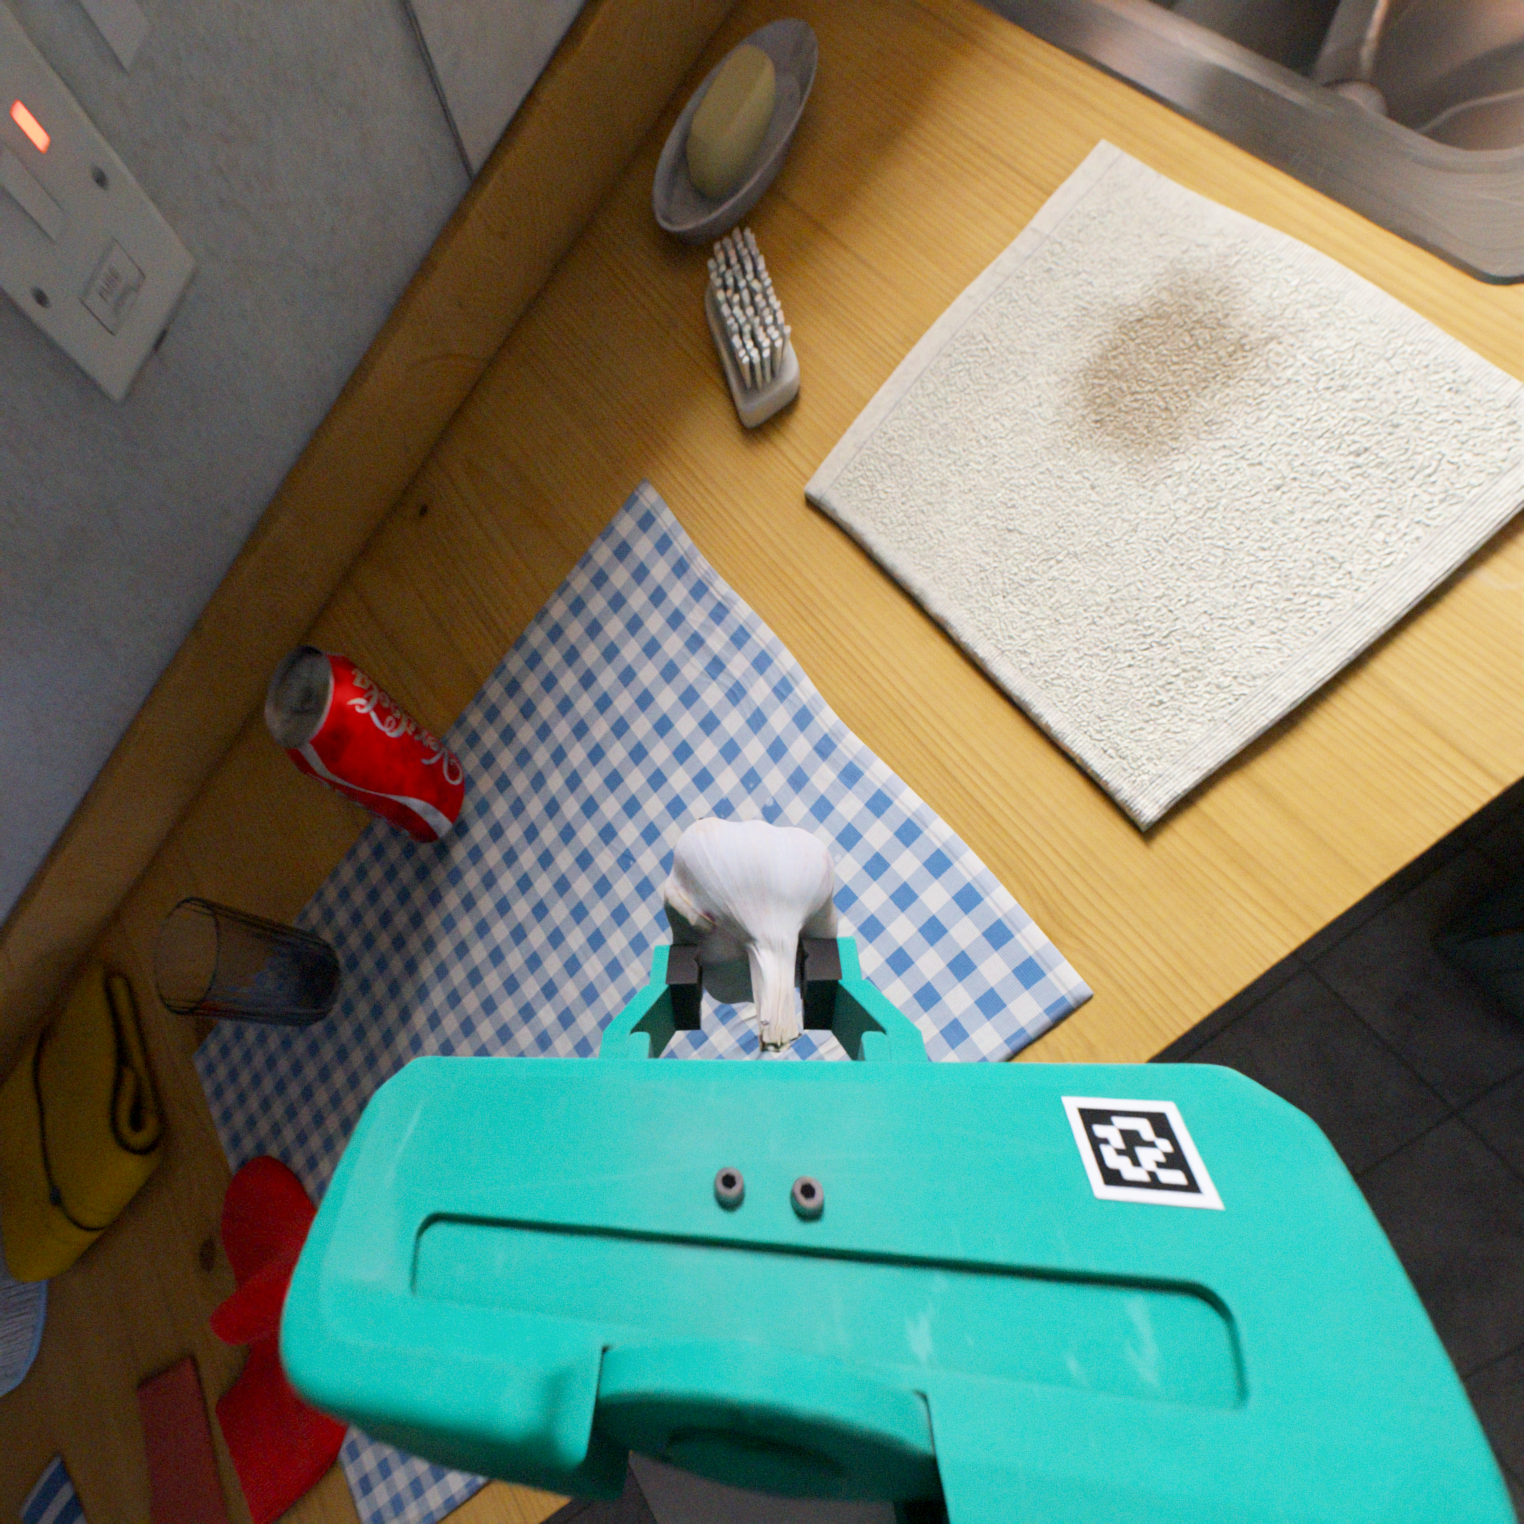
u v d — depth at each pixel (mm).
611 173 393
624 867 357
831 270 338
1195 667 258
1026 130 305
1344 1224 86
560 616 387
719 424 357
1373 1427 72
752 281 328
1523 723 224
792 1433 81
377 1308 106
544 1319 102
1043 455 287
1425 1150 837
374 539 458
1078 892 272
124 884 532
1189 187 276
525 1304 107
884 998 140
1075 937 271
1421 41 368
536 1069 138
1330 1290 81
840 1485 90
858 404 326
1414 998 852
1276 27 396
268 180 321
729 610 344
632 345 384
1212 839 256
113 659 428
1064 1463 76
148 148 291
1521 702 224
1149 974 260
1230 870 253
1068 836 275
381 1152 130
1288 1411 75
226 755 504
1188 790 256
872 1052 130
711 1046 330
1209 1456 74
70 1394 519
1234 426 260
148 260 306
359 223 352
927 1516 101
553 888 375
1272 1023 907
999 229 306
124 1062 506
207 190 311
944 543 300
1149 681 265
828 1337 93
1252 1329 81
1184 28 281
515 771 392
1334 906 240
